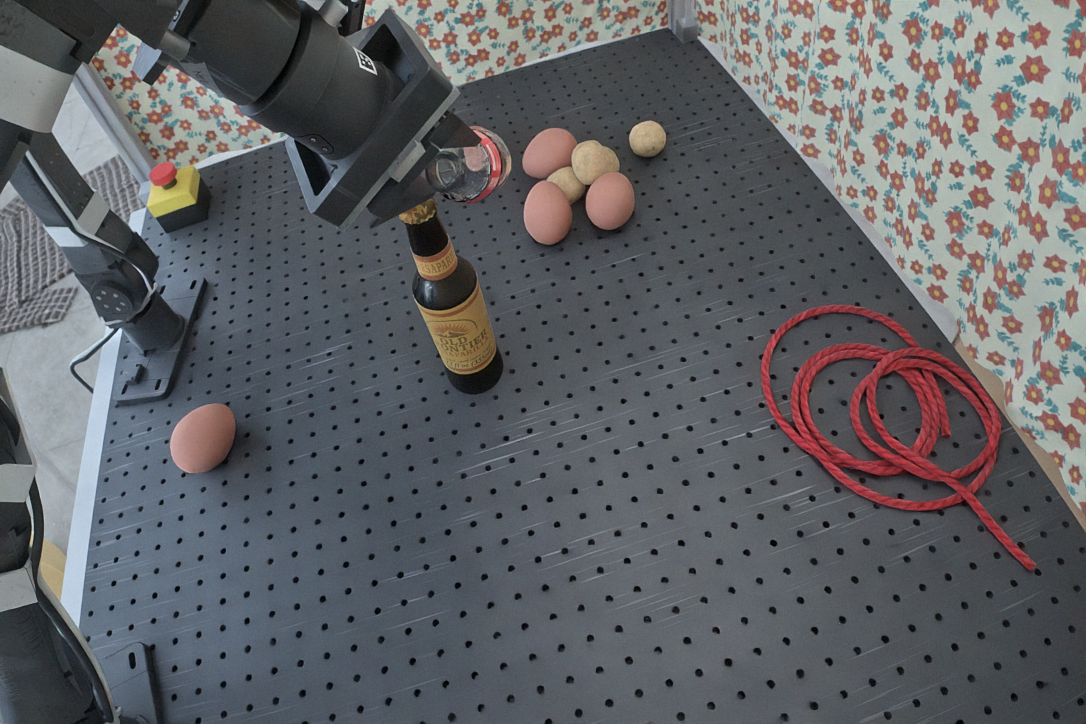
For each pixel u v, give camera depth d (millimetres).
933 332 639
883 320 650
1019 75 465
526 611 545
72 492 1665
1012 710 440
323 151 334
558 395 664
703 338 678
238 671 549
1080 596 475
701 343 675
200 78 278
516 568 568
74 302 2126
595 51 1036
